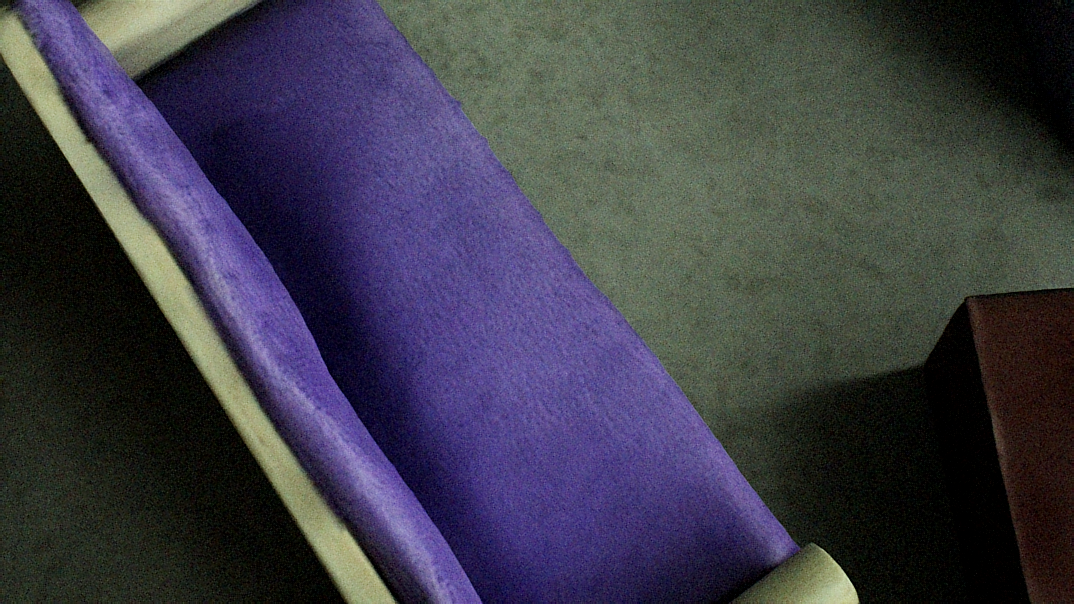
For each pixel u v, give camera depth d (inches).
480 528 15.76
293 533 17.82
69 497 18.10
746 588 15.57
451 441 16.03
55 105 15.66
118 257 19.14
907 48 19.65
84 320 18.86
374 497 14.15
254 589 17.62
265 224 17.16
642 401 16.32
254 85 17.76
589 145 19.38
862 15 19.84
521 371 16.37
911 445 17.85
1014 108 19.29
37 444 18.34
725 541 15.72
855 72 19.56
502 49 19.91
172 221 15.21
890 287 18.54
